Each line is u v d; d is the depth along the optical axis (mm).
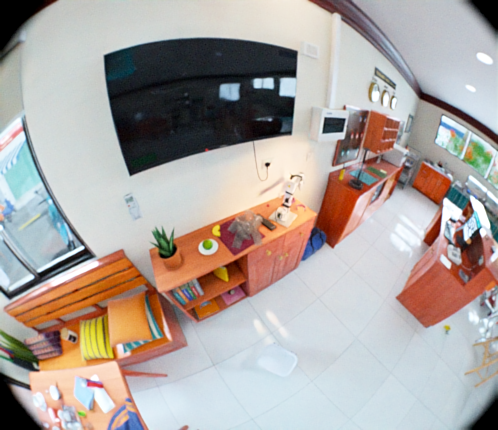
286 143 1162
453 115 1857
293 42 689
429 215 2596
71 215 562
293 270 1743
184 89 560
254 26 540
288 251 1382
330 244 2081
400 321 1226
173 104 575
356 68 1037
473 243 981
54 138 343
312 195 1766
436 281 966
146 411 591
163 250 824
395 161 2220
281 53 647
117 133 502
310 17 585
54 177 419
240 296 1505
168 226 1002
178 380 922
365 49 928
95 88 369
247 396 877
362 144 1820
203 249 1009
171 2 280
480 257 690
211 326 1363
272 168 1229
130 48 320
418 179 3215
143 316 855
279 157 1204
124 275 916
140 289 1131
